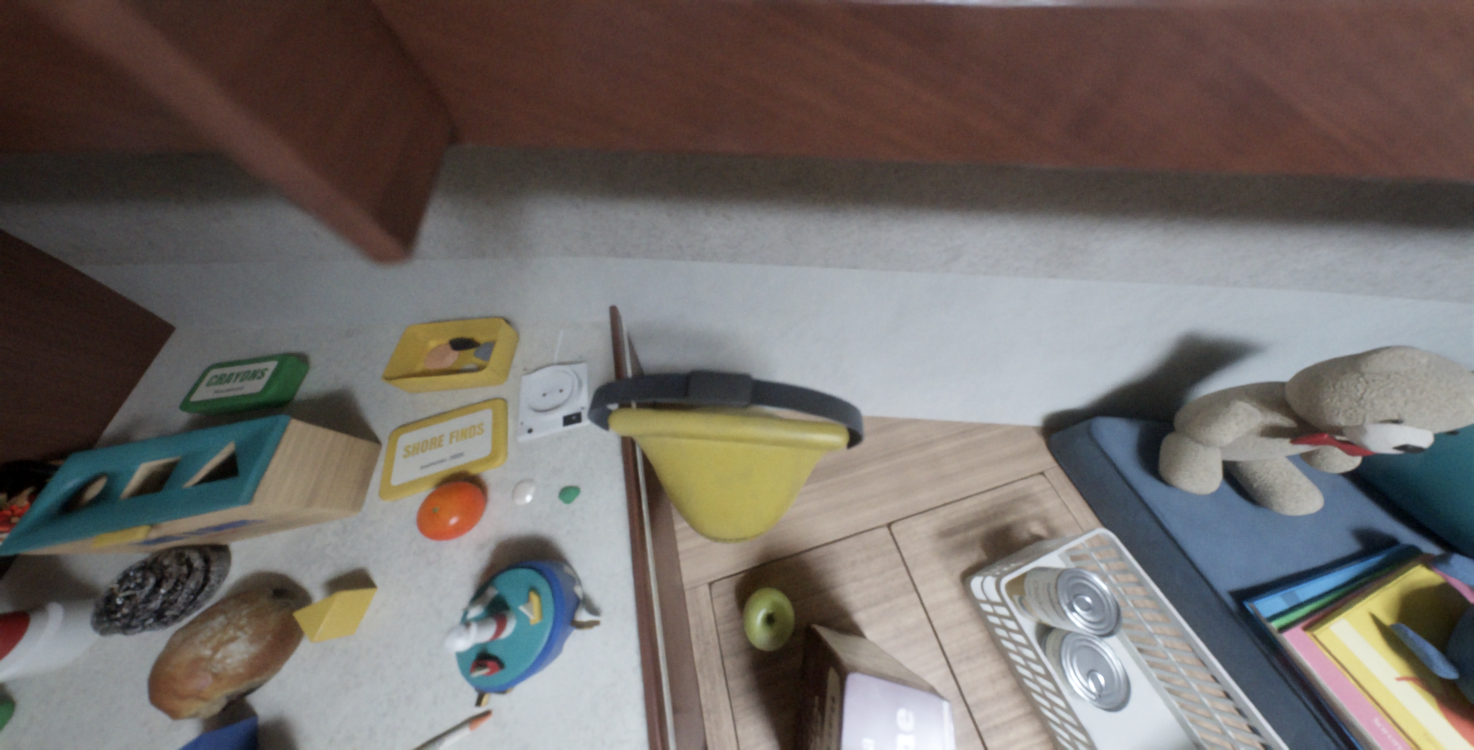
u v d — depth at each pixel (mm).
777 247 450
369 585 380
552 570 348
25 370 429
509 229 448
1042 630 497
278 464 350
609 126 202
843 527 569
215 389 468
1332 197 356
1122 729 445
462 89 191
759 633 449
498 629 297
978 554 549
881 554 549
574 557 393
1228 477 508
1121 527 540
